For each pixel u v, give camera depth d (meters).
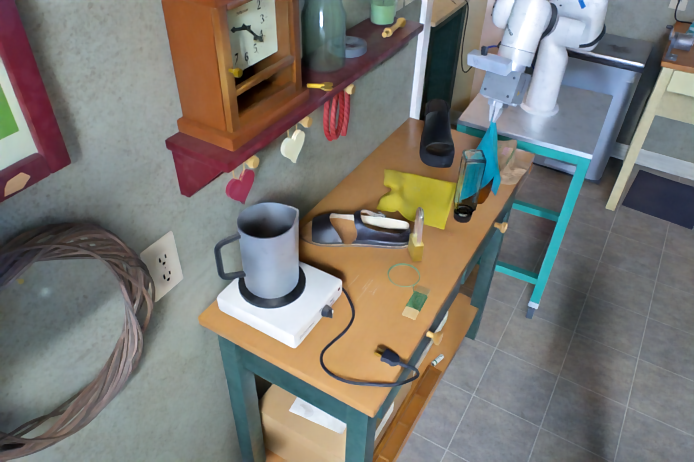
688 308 2.184
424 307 1.116
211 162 0.814
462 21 2.841
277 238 0.947
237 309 1.040
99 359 0.890
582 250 2.431
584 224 2.570
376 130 1.541
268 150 1.105
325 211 1.345
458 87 3.127
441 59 3.033
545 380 1.911
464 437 1.742
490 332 2.067
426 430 1.757
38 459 0.850
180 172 0.887
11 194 0.630
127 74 0.743
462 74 3.071
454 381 1.899
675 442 1.746
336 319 1.086
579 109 1.854
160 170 0.861
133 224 0.851
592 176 2.819
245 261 0.999
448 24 2.903
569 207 1.771
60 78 0.661
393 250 1.244
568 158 1.680
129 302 0.837
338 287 1.090
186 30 0.747
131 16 0.717
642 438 1.753
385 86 1.490
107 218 0.801
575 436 1.753
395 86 1.549
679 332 2.089
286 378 1.101
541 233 2.513
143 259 0.893
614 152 3.014
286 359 1.011
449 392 1.865
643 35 2.643
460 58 3.026
